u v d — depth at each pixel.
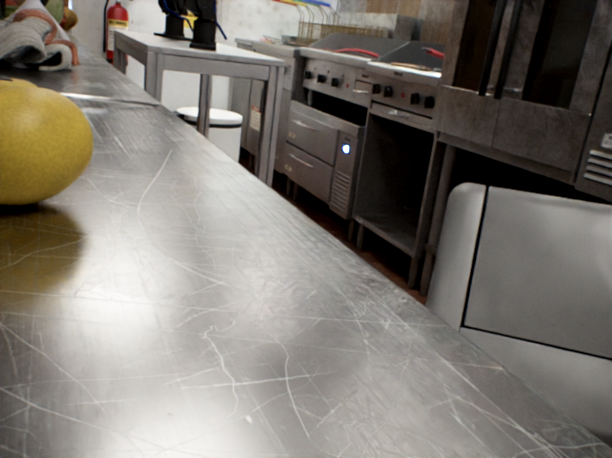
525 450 0.171
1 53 0.844
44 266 0.248
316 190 3.620
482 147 2.363
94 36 4.640
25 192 0.297
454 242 0.784
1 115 0.286
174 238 0.297
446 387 0.196
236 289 0.248
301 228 0.336
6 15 1.545
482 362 0.215
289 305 0.240
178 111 2.996
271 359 0.199
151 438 0.156
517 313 0.738
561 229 0.774
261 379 0.187
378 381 0.194
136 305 0.224
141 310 0.221
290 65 3.981
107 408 0.165
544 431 0.180
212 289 0.246
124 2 4.642
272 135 1.744
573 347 0.715
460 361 0.214
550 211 0.785
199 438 0.158
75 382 0.175
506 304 0.743
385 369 0.202
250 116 4.690
